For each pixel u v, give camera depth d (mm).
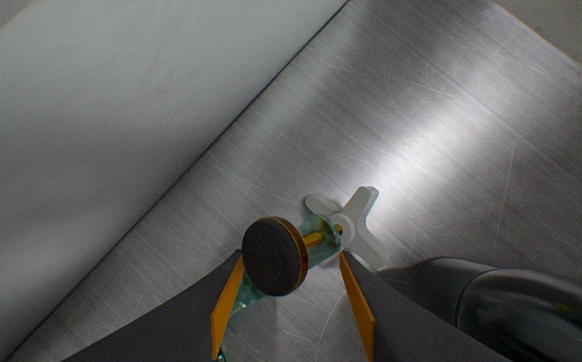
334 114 203
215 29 114
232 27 122
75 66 77
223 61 136
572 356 84
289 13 156
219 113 175
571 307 95
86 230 145
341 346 180
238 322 182
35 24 63
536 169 198
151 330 76
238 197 194
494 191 196
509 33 213
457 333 75
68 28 69
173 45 101
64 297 184
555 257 190
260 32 145
